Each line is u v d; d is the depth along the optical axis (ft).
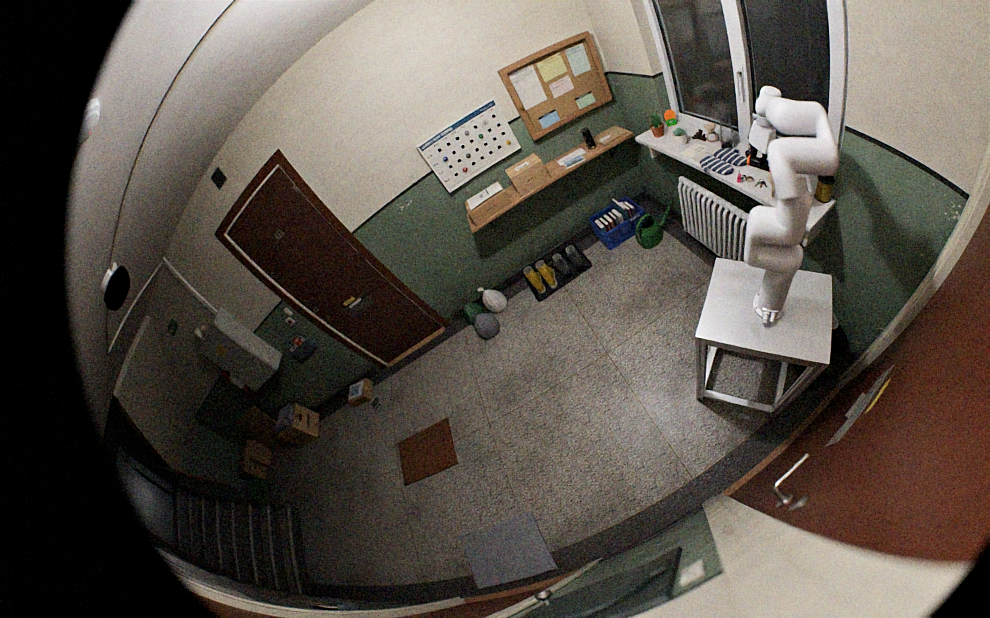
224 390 5.624
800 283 2.902
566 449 5.271
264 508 4.348
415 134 5.608
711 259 6.999
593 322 7.126
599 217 8.916
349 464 6.370
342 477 6.076
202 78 1.212
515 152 6.864
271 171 4.322
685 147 5.154
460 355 7.922
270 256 5.181
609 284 7.716
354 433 7.162
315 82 3.947
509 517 4.544
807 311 2.664
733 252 5.599
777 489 1.496
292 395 7.384
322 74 3.940
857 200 2.745
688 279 6.897
